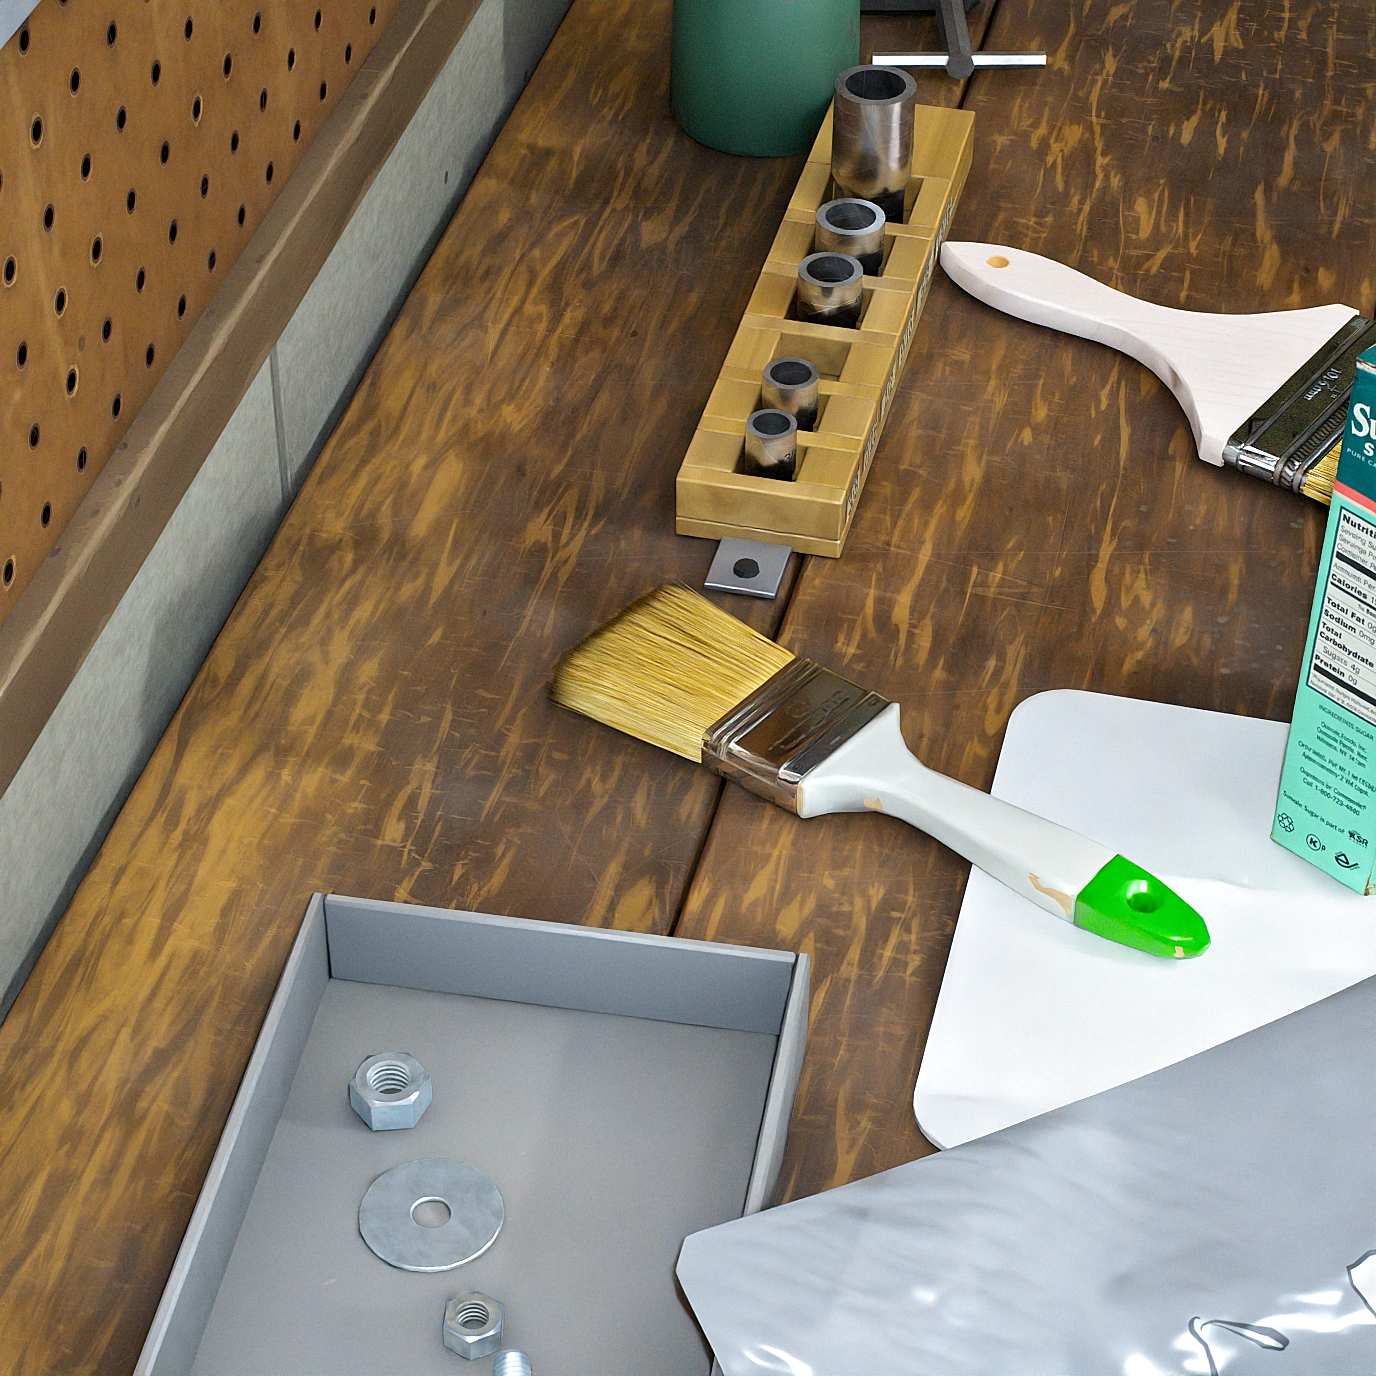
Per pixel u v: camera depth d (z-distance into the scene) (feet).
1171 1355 2.551
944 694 3.321
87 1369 2.658
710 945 2.877
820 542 3.481
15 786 2.951
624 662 3.293
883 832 3.161
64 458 2.802
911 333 3.789
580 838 3.155
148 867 3.120
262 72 3.145
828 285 3.680
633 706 3.242
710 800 3.203
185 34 2.923
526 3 4.285
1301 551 3.509
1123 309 3.796
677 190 4.076
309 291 3.571
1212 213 4.038
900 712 3.299
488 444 3.655
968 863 3.128
